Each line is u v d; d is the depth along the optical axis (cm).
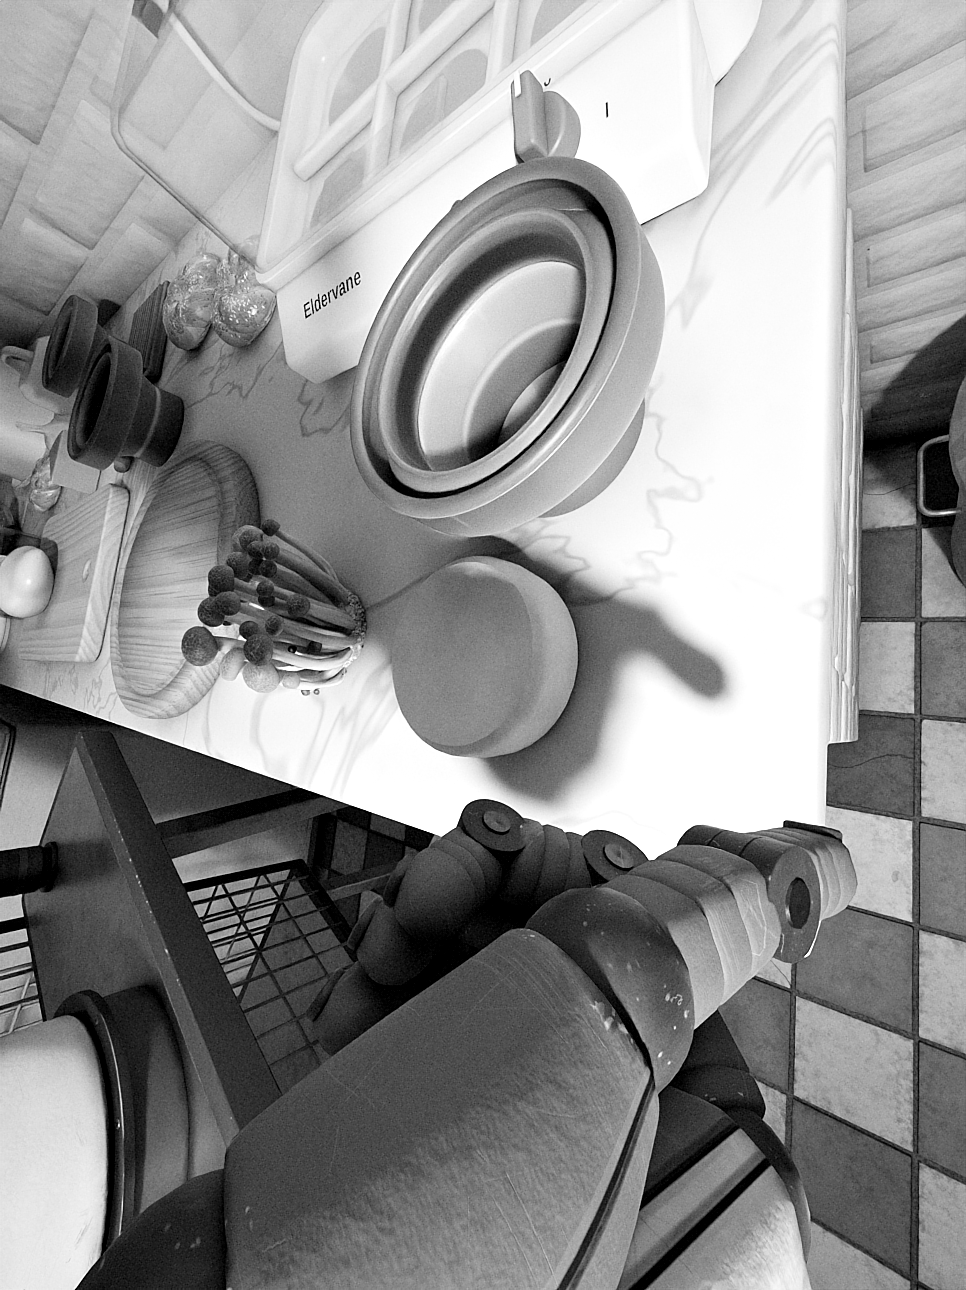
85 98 47.0
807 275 16.9
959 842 74.1
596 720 18.9
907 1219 71.3
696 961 6.3
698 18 17.3
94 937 43.1
